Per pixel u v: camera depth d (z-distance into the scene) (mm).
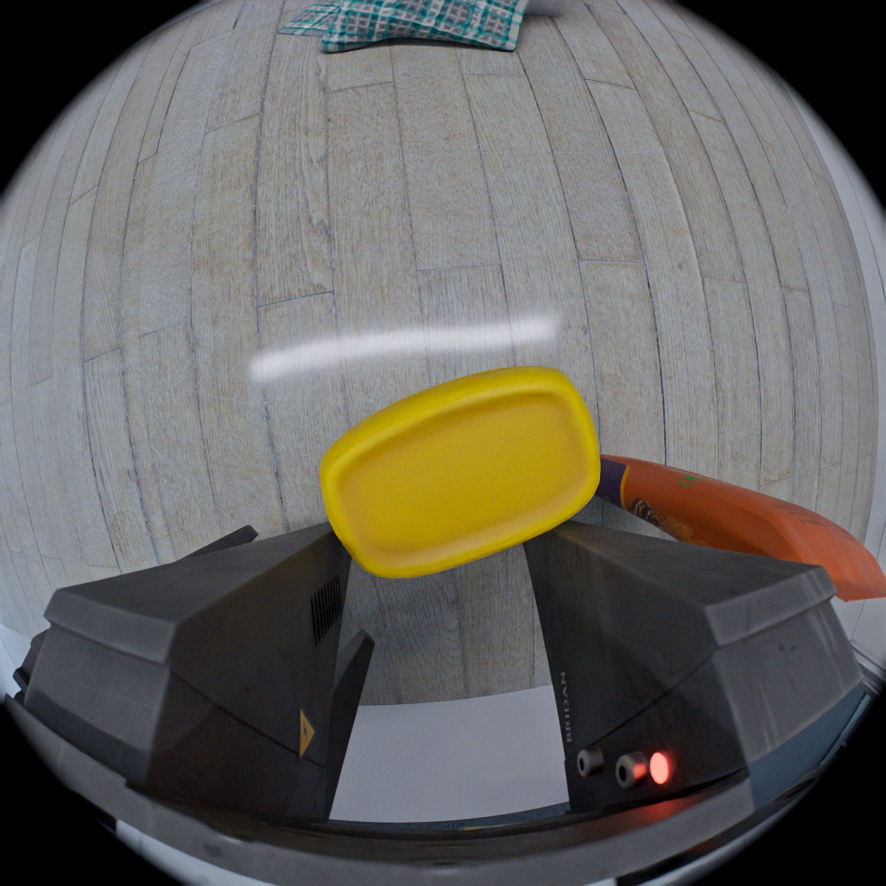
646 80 192
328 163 205
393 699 260
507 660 256
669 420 234
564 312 223
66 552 239
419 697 260
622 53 187
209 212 206
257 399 226
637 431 235
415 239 215
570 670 73
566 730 69
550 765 279
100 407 223
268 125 197
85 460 228
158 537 238
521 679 259
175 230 207
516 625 252
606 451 236
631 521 243
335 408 228
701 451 238
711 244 216
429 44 188
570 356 227
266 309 219
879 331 226
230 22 166
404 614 248
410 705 261
